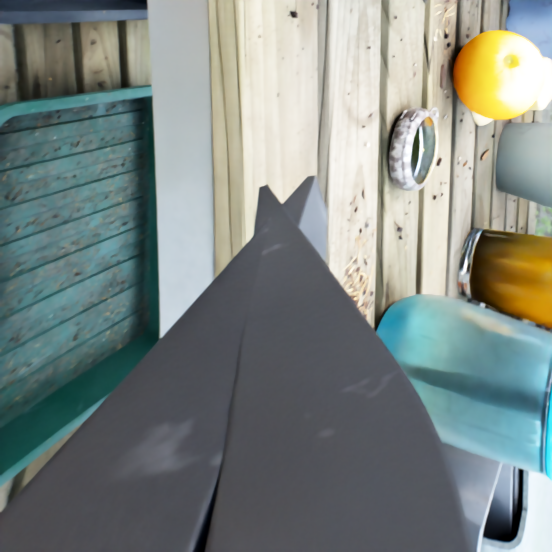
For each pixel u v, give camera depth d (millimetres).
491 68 366
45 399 694
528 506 431
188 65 216
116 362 749
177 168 226
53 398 695
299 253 78
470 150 465
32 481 55
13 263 638
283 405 55
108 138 718
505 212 611
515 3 530
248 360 61
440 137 396
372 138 299
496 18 499
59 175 667
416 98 349
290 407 55
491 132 521
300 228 86
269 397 56
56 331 688
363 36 280
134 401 59
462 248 469
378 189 325
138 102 752
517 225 670
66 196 675
